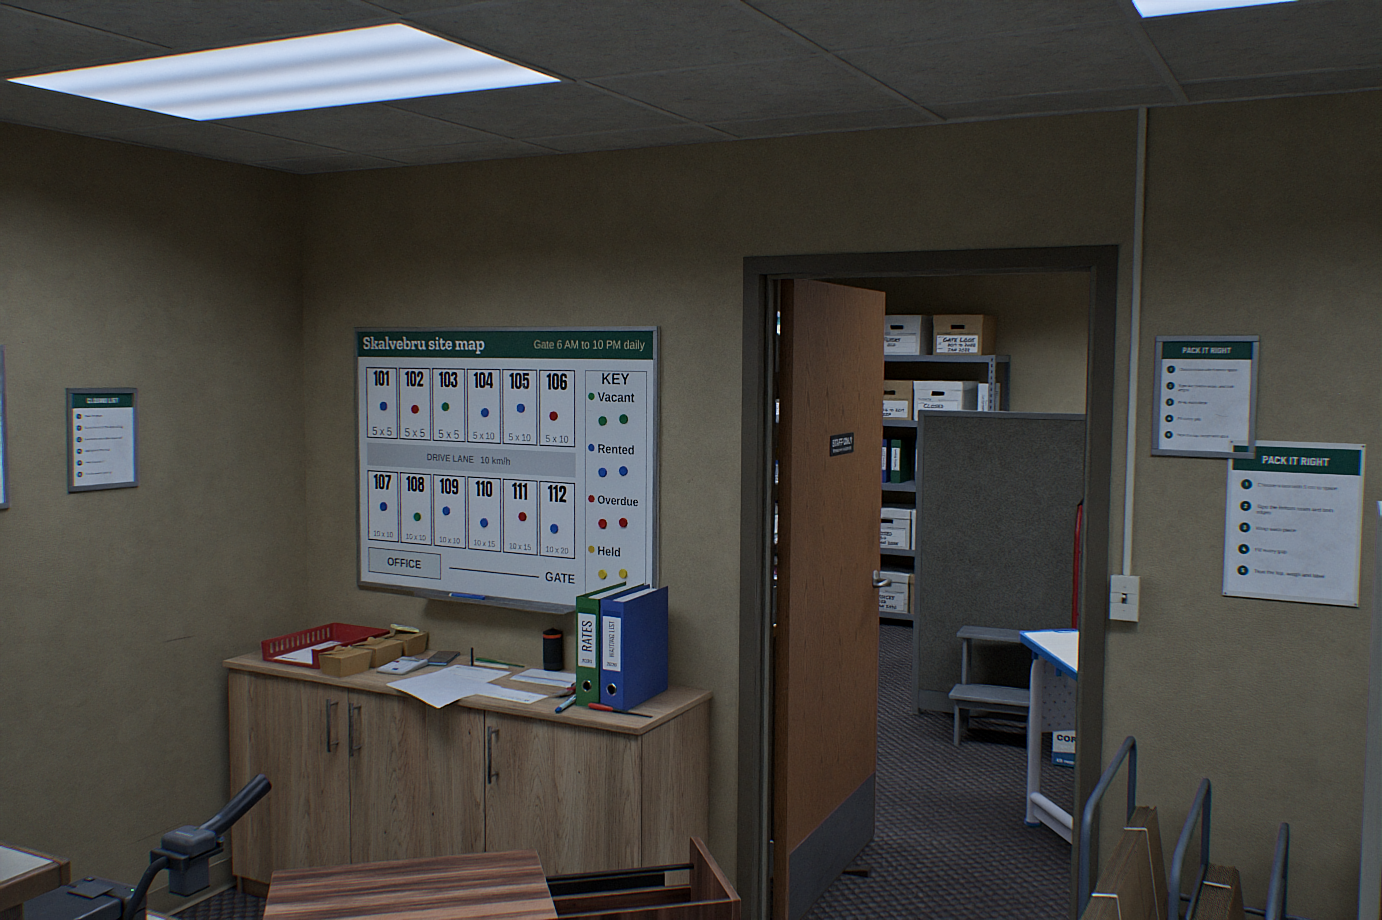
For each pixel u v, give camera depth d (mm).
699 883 3047
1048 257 3306
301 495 4544
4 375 3513
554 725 3602
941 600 6364
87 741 3807
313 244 4470
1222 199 3115
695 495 3839
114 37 2561
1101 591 3300
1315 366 3046
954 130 3406
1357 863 3075
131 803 3956
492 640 4225
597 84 2969
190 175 4054
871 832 4738
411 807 3865
